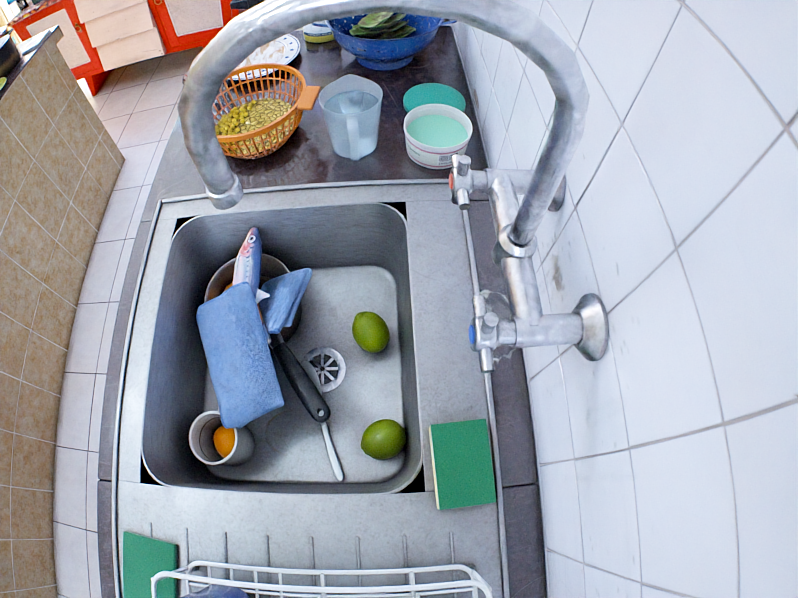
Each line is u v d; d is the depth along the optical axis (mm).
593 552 321
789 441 131
